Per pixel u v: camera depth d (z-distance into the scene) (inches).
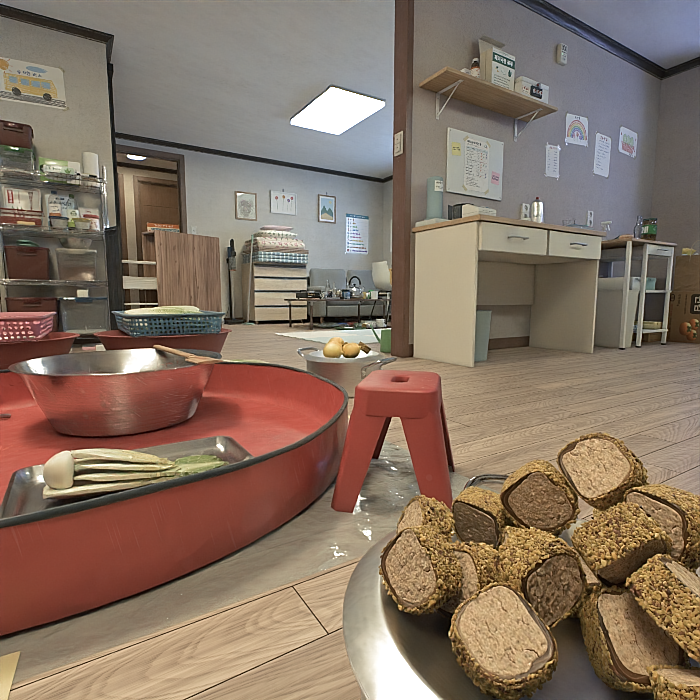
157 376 41.74
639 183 147.08
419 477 27.20
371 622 11.25
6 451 38.91
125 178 247.49
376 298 205.47
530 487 13.29
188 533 21.18
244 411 52.65
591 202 133.85
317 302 230.94
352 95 159.44
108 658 16.74
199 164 221.82
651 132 147.87
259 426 46.51
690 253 134.03
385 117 183.30
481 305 113.09
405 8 92.82
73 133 125.02
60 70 122.02
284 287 230.74
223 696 15.15
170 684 15.62
